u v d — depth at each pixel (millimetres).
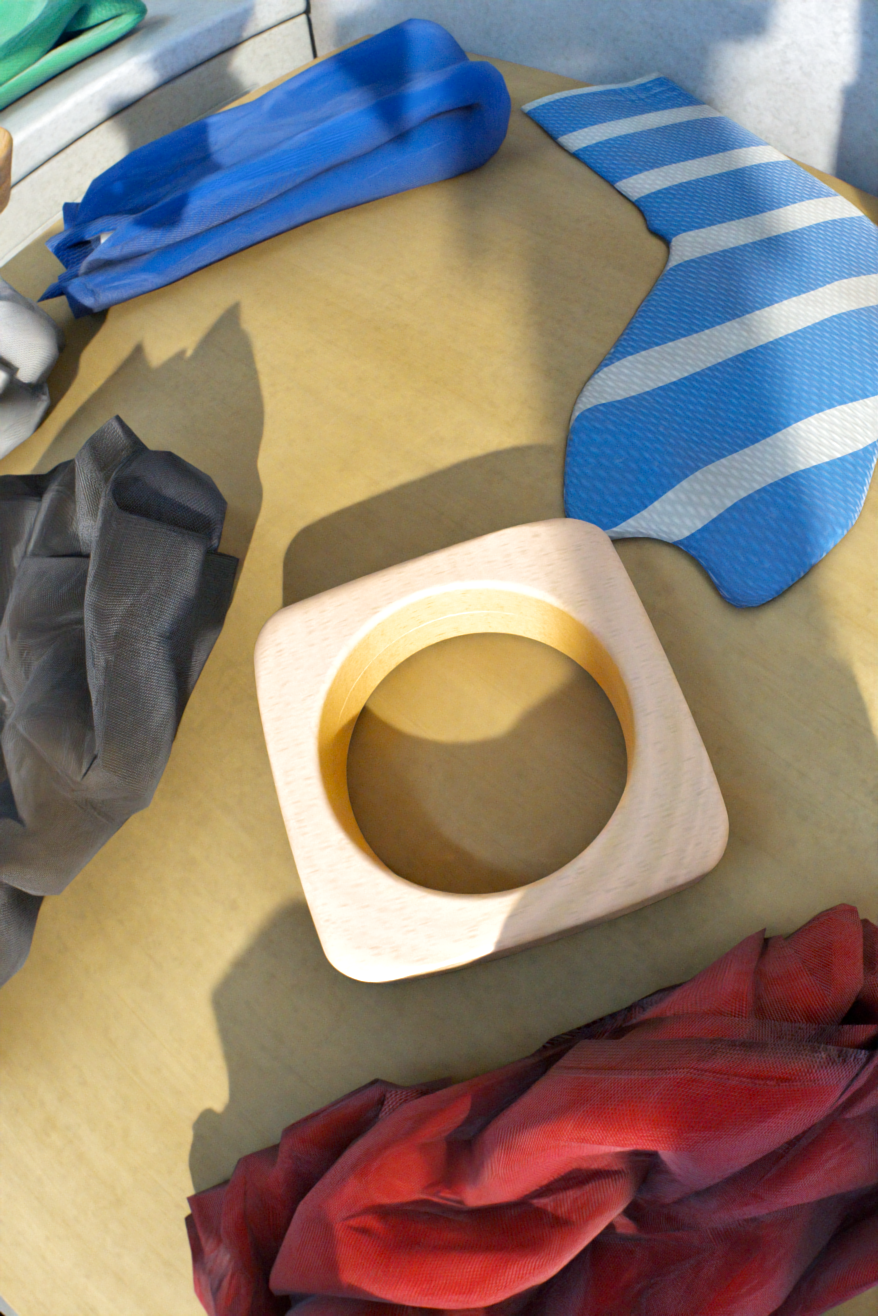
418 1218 105
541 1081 118
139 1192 130
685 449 219
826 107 288
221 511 181
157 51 319
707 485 214
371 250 267
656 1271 110
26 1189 124
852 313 250
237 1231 111
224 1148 139
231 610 200
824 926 137
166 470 158
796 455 220
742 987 122
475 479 219
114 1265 118
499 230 272
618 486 215
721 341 240
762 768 184
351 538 210
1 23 336
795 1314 96
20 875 128
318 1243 100
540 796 181
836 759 185
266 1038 153
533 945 157
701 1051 107
